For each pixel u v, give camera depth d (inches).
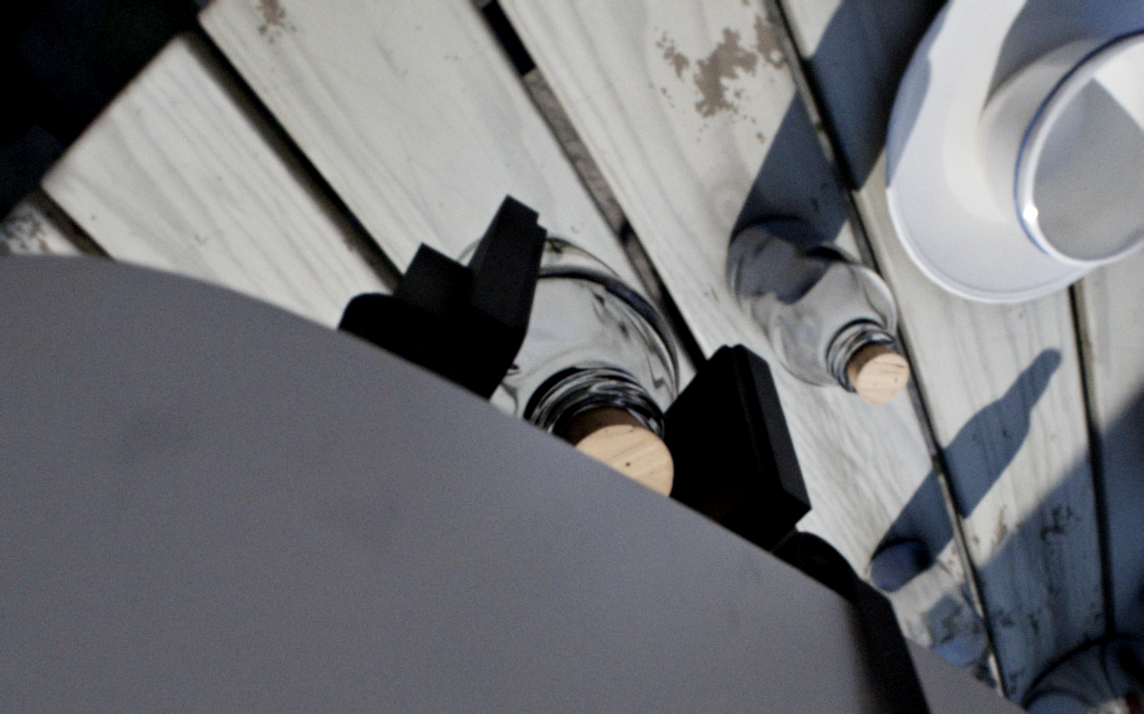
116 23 26.87
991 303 11.31
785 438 3.82
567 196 9.68
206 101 8.29
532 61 9.00
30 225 8.93
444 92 8.60
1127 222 8.78
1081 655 17.66
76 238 9.27
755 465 3.53
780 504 3.47
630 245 36.20
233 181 8.98
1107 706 16.70
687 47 8.51
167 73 8.02
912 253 10.02
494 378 3.08
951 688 2.08
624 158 9.40
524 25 8.18
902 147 9.09
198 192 9.00
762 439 3.73
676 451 4.41
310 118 8.60
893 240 10.49
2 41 26.74
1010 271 10.49
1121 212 8.88
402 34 8.09
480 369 3.00
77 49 27.26
